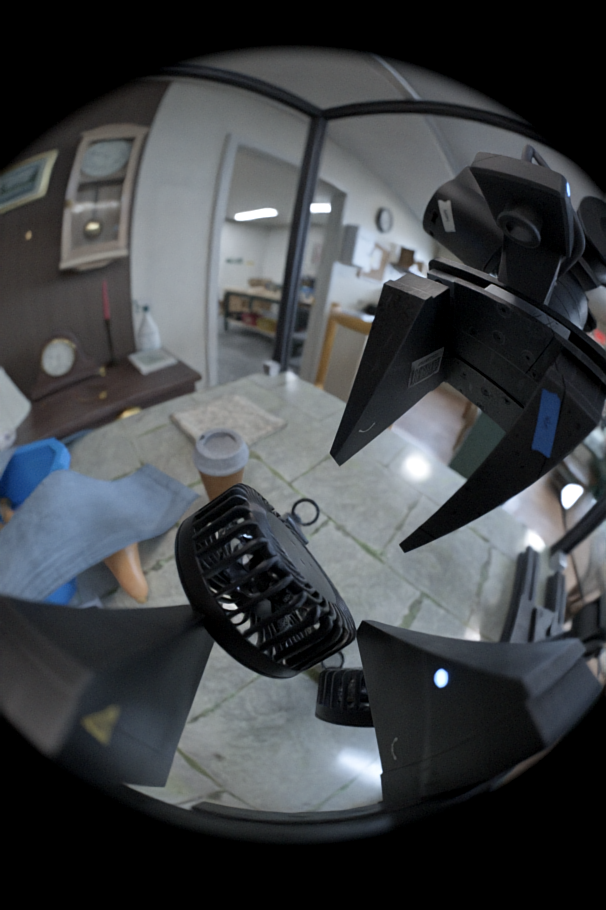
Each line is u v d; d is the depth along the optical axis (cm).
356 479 46.3
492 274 9.5
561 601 19.9
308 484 43.7
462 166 65.2
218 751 10.4
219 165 62.3
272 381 73.5
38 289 46.6
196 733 11.8
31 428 50.1
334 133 65.9
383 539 36.4
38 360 55.5
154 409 54.9
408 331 8.6
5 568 10.8
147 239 71.1
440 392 350.0
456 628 24.0
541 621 17.3
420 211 174.1
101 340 84.3
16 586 10.5
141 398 72.7
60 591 17.5
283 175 167.1
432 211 9.0
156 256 80.1
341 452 12.6
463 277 7.8
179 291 100.6
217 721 13.8
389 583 30.4
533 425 5.1
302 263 57.1
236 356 328.0
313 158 33.3
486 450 138.9
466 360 10.4
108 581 23.9
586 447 218.2
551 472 199.8
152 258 79.4
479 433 139.2
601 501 21.2
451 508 7.7
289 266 57.7
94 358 80.1
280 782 7.4
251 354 340.2
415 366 10.4
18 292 39.1
